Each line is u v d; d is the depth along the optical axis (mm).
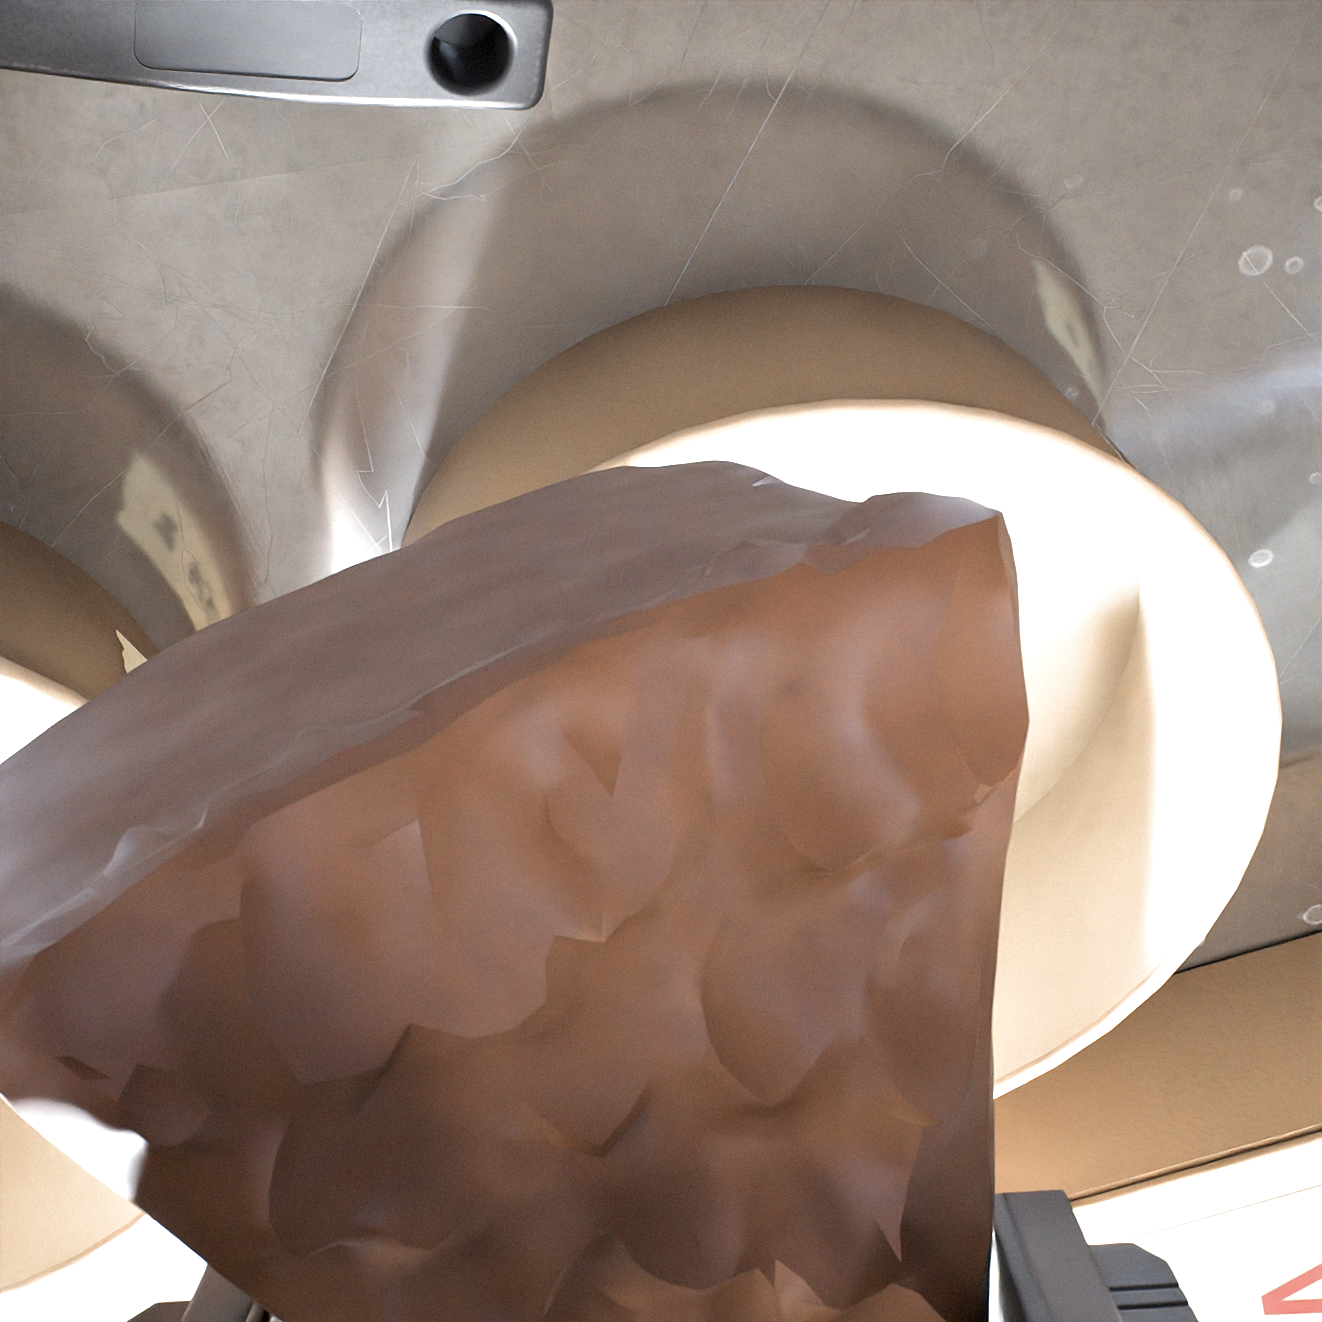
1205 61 539
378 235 536
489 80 504
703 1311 217
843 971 217
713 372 521
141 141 519
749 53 525
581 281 548
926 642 215
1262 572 613
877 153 541
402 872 203
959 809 217
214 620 582
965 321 565
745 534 232
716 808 212
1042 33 531
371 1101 206
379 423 560
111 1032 200
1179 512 518
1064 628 601
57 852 222
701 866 213
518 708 208
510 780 207
